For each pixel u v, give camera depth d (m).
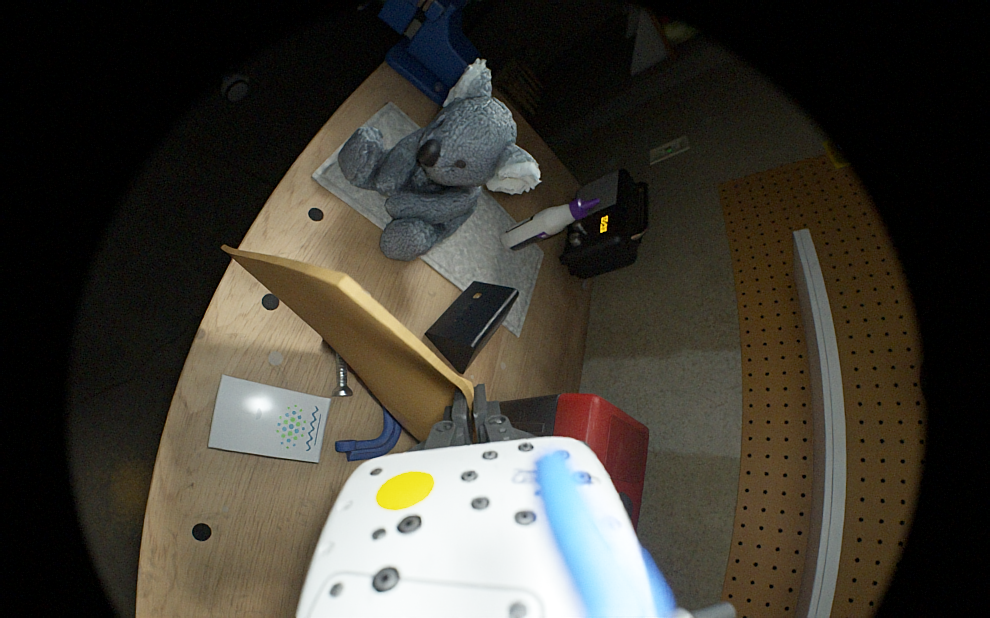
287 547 0.269
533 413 0.405
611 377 0.601
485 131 0.226
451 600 0.059
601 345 0.641
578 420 0.350
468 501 0.087
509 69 1.340
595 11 1.142
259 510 0.253
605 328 0.645
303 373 0.287
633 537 0.075
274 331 0.266
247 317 0.247
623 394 0.570
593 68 1.069
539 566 0.066
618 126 0.804
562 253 0.614
